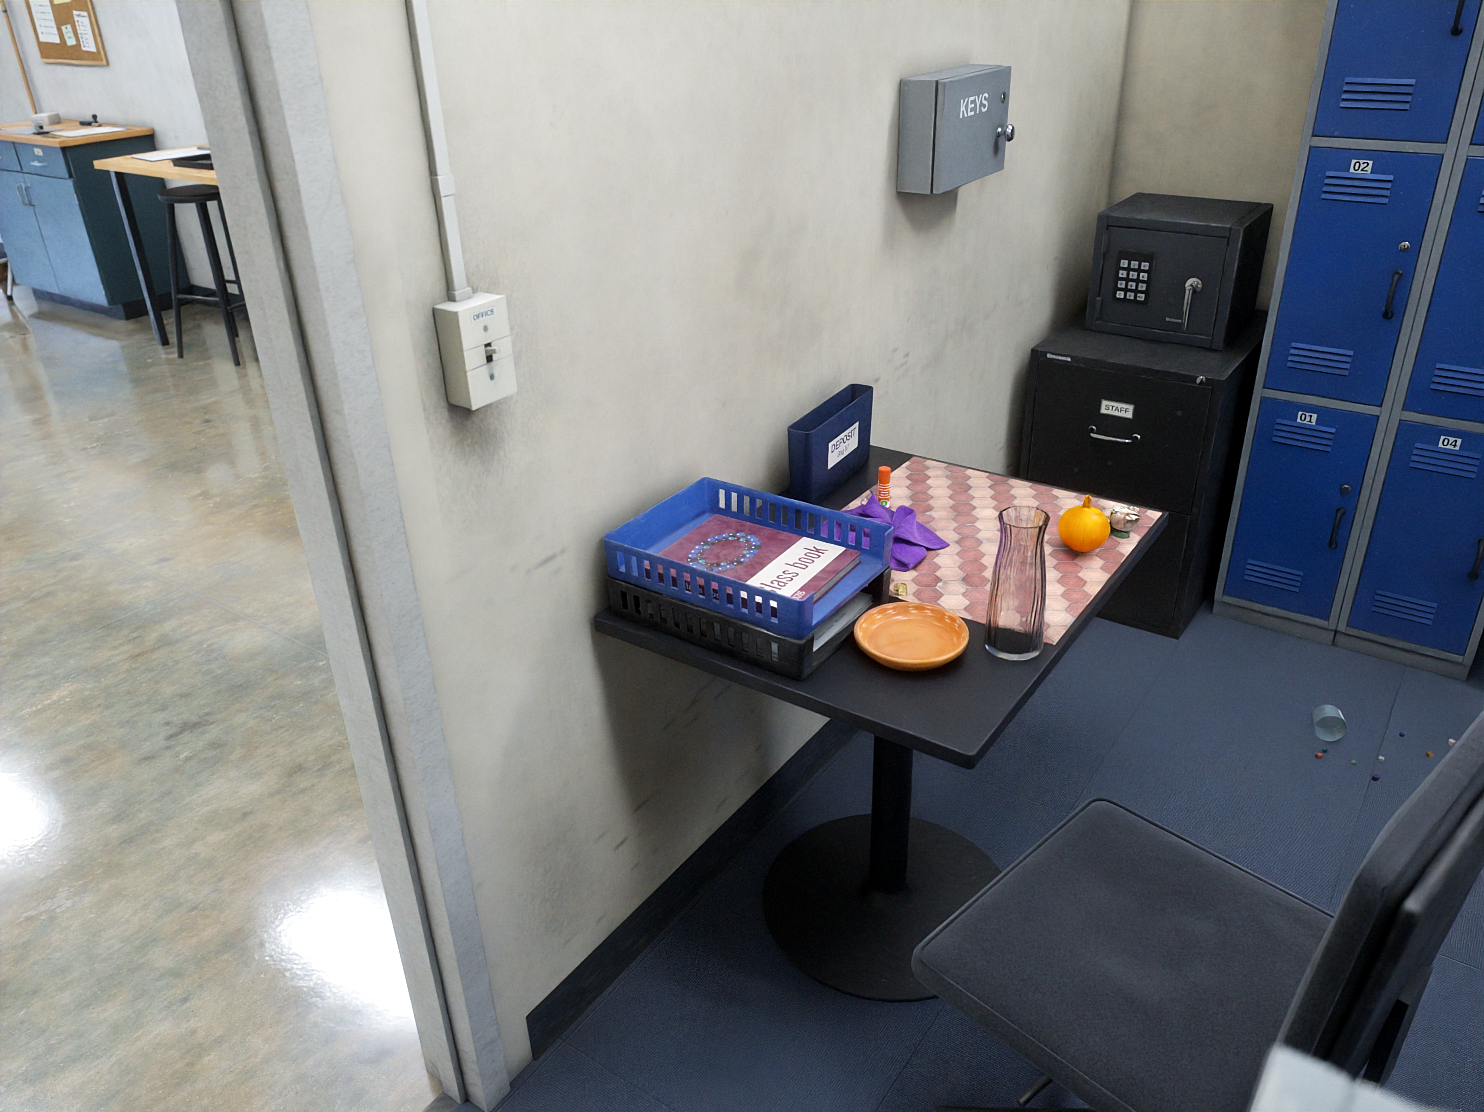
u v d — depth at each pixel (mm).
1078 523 1794
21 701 2857
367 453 1290
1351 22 2361
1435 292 2468
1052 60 2648
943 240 2407
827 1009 1964
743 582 1523
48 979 2068
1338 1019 1077
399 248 1272
